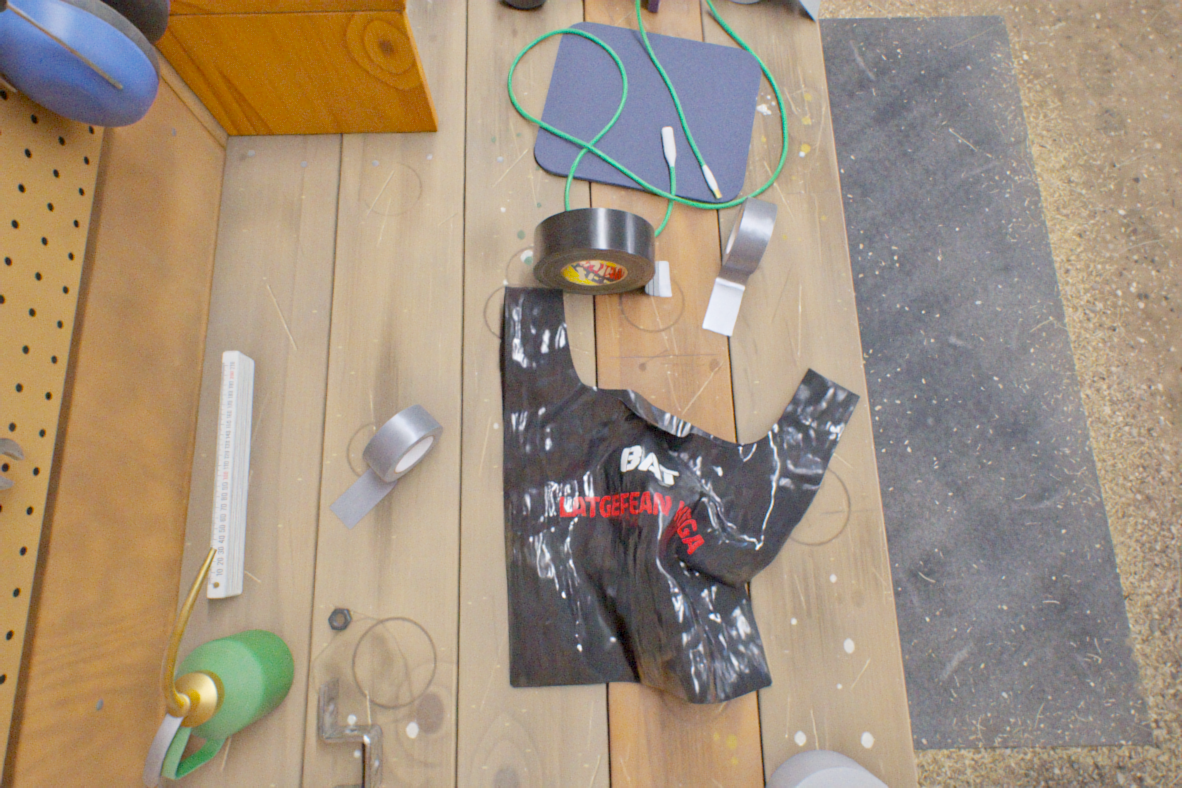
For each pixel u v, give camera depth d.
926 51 1.837
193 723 0.523
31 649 0.470
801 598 0.650
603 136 0.757
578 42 0.786
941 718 1.449
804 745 0.620
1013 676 1.468
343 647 0.641
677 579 0.641
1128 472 1.573
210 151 0.726
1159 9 1.870
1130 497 1.560
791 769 0.596
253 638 0.601
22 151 0.441
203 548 0.663
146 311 0.608
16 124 0.437
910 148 1.768
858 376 0.701
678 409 0.693
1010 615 1.497
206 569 0.480
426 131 0.766
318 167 0.759
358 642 0.641
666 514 0.594
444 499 0.673
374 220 0.743
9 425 0.427
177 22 0.599
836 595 0.651
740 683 0.612
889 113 1.792
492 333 0.712
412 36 0.637
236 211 0.747
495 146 0.765
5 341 0.425
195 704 0.518
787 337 0.711
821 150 0.762
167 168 0.645
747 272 0.697
